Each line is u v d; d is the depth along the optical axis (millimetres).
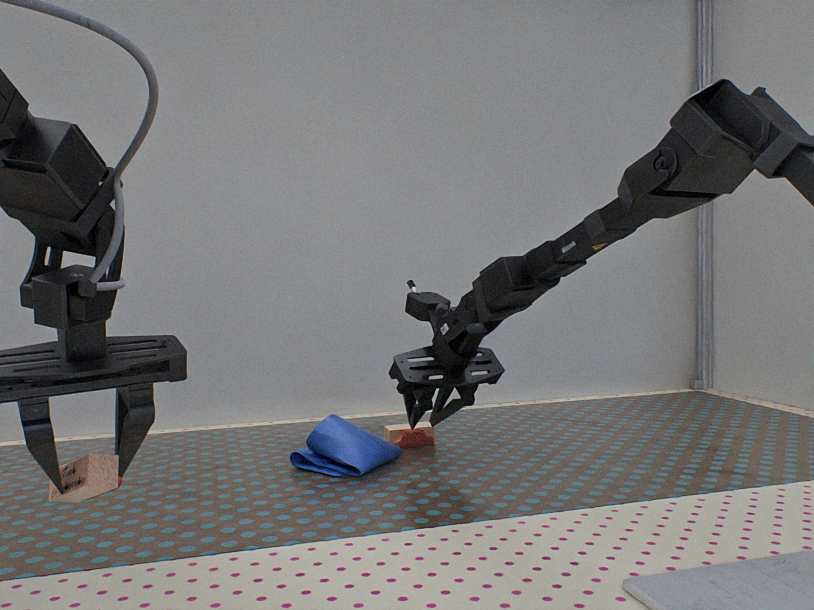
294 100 1159
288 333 1174
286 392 1177
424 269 1231
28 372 516
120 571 589
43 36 1058
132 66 1092
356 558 605
